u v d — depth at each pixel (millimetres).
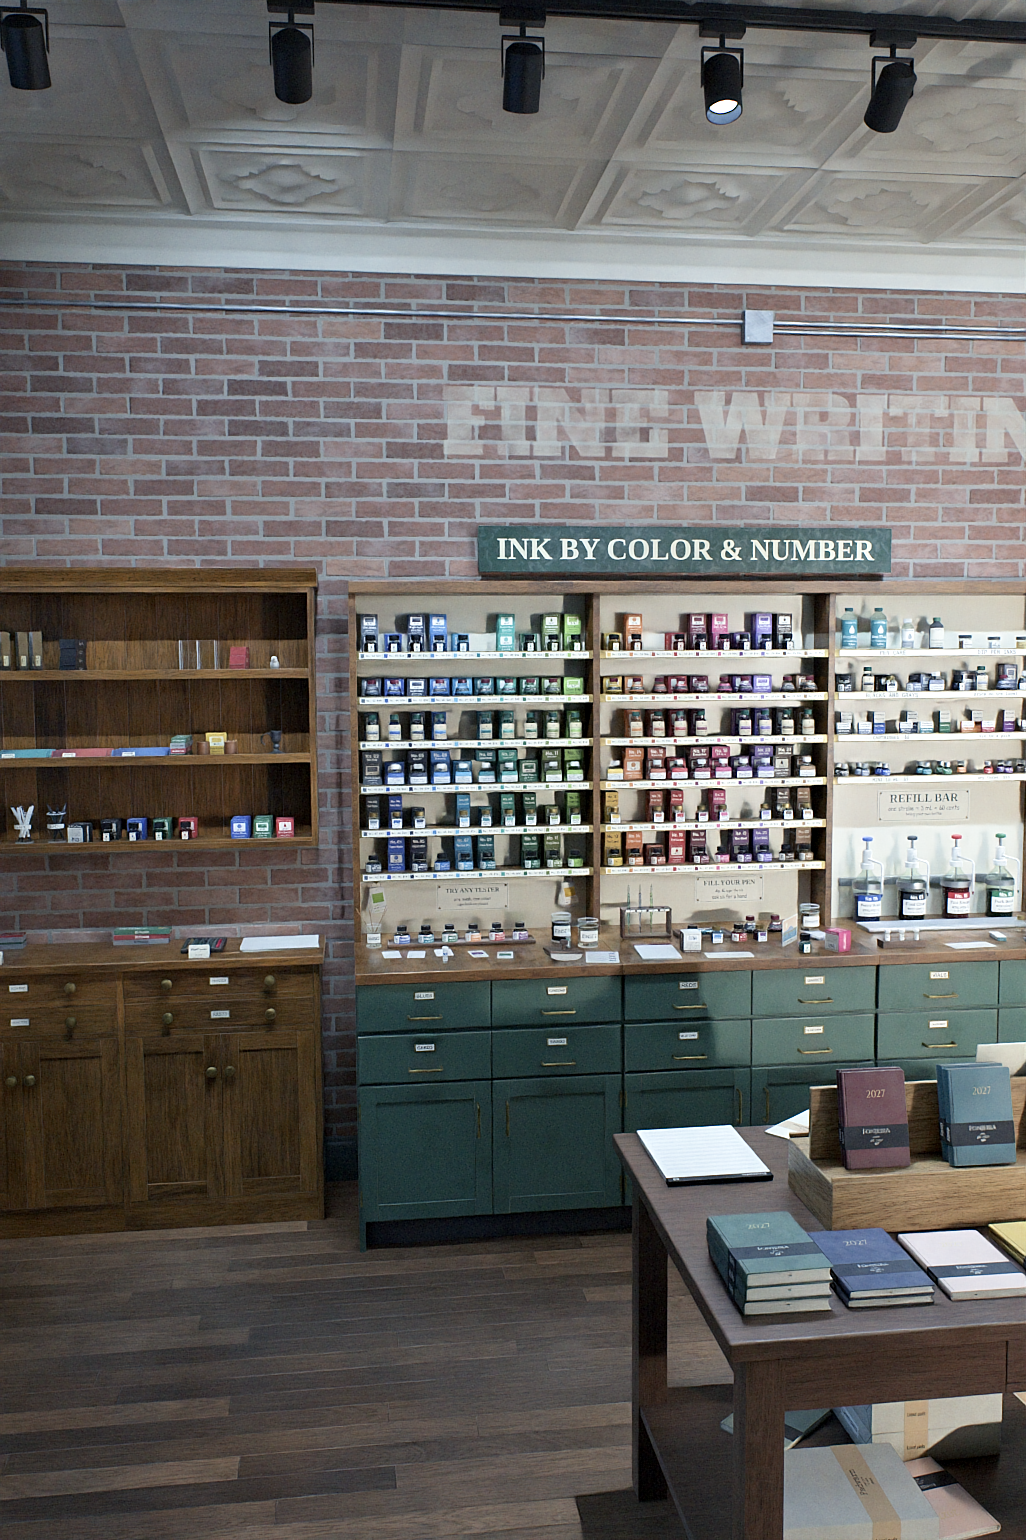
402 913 4447
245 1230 4124
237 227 4127
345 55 3035
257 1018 4114
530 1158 3991
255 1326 3524
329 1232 4105
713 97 2782
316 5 2809
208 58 3050
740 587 4324
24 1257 3946
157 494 4257
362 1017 3879
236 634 4315
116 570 4025
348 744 4409
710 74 2794
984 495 4629
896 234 4339
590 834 4415
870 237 4352
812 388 4516
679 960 4000
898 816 4651
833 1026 4079
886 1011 4121
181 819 4271
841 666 4579
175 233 4130
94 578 4034
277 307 4235
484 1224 4056
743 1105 4062
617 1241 4027
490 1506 2764
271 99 3271
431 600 4370
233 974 4093
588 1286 3737
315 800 4197
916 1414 2538
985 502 4632
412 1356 3366
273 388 4276
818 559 4516
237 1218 4162
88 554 4243
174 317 4217
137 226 4099
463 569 4408
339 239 4198
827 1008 4072
